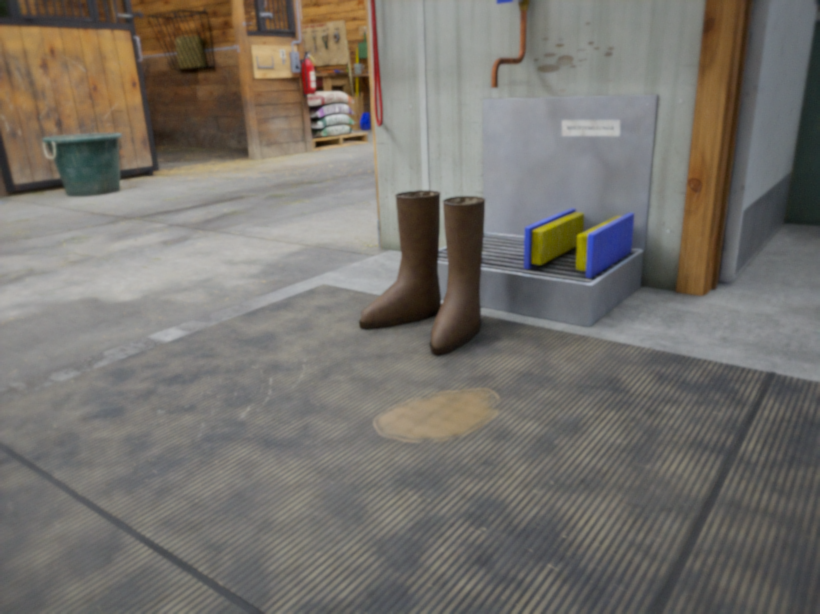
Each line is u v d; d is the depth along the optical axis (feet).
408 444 4.252
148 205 13.915
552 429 4.359
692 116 6.416
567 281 6.096
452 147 8.166
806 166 9.484
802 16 7.865
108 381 5.384
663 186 6.776
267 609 2.951
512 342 5.830
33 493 3.895
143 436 4.492
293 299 7.278
